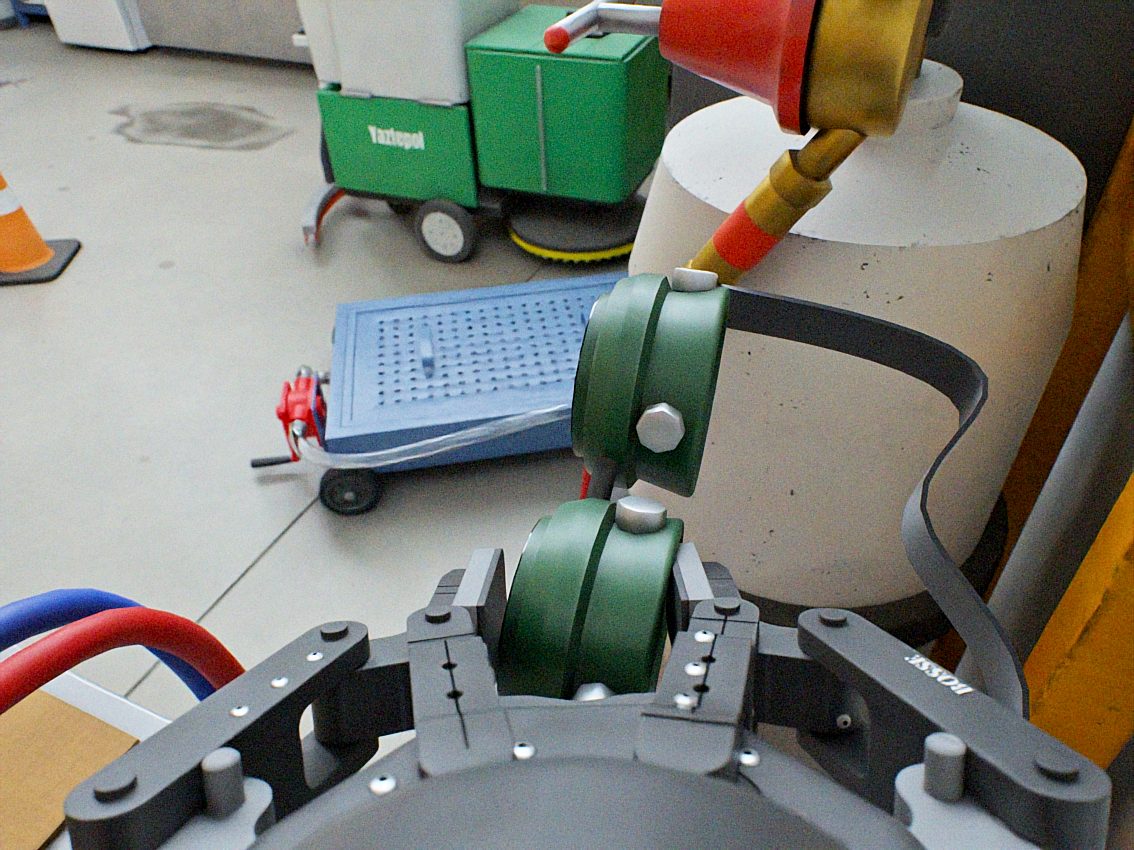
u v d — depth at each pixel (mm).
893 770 126
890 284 368
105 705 439
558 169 2277
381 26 2213
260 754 125
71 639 273
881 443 411
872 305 374
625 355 203
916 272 365
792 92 296
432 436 1690
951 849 102
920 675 129
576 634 175
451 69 2221
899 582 487
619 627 174
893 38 274
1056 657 359
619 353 204
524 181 2340
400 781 109
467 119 2292
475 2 2206
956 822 106
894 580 484
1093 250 545
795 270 379
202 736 119
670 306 213
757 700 151
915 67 318
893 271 365
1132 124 505
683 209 416
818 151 319
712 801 65
